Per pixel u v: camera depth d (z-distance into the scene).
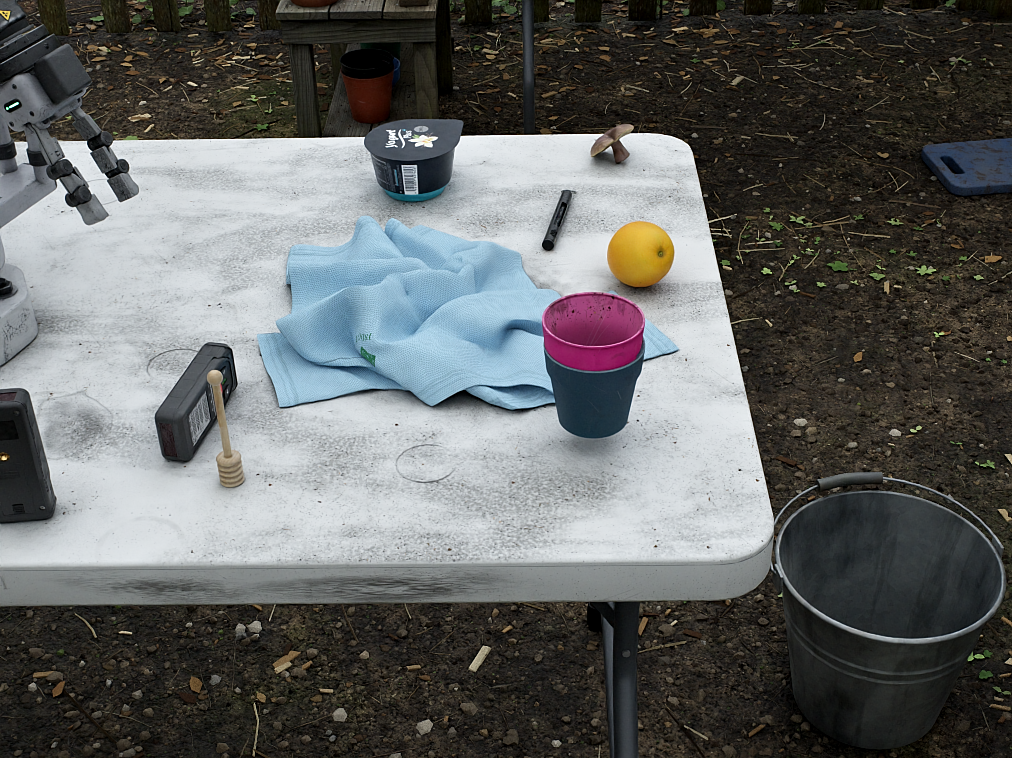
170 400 1.180
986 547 1.829
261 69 3.795
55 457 1.201
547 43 3.901
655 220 1.523
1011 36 3.880
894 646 1.701
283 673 1.992
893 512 1.922
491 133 3.437
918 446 2.393
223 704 1.953
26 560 1.095
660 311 1.373
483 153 1.665
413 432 1.220
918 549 1.928
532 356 1.279
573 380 1.126
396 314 1.295
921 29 3.938
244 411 1.250
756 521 1.116
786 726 1.901
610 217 1.531
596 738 1.882
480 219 1.532
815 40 3.882
